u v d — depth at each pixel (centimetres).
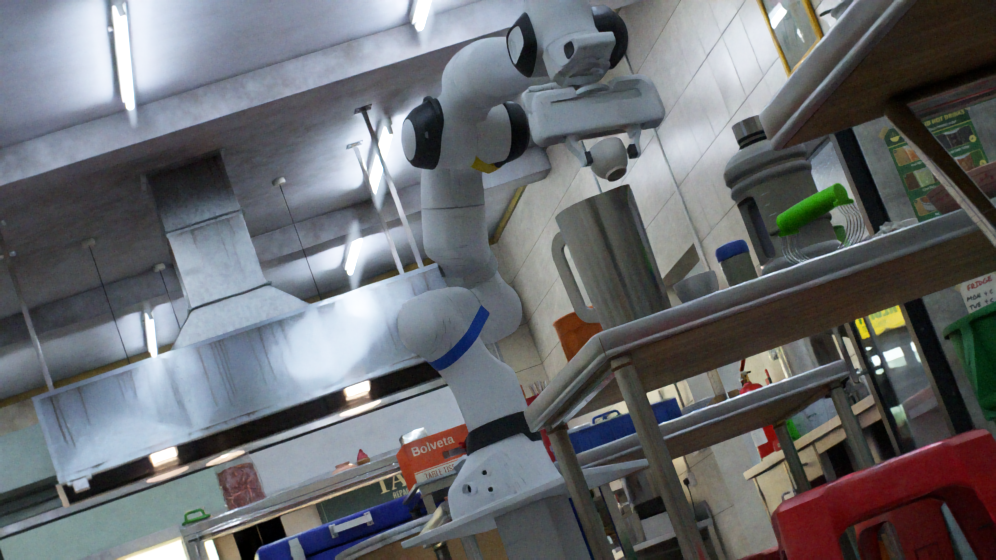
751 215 348.0
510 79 362.2
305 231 1339.3
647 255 313.1
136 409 1091.7
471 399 384.7
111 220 1183.1
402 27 1039.1
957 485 265.8
